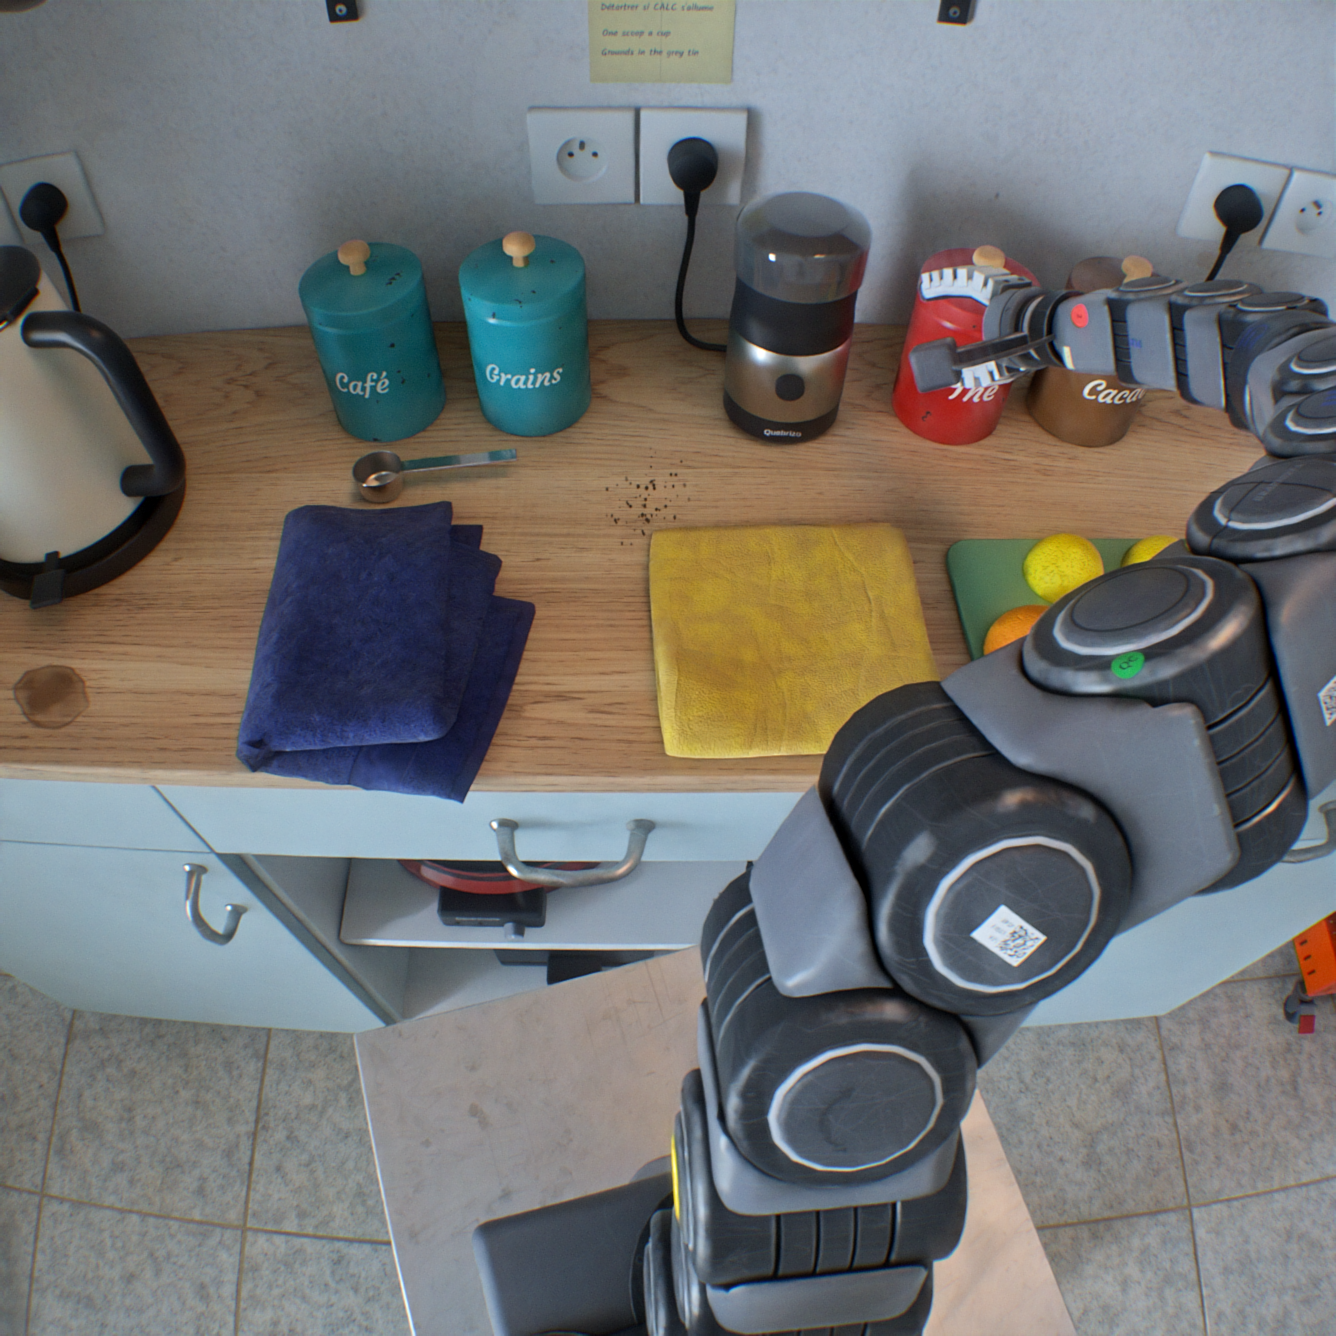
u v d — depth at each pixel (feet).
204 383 2.632
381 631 2.017
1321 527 0.637
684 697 1.970
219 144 2.279
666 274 2.688
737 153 2.341
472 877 3.195
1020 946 0.611
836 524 2.267
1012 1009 0.646
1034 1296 1.748
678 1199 0.782
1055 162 2.368
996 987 0.633
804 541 2.221
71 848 2.391
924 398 2.433
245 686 2.056
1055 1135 4.182
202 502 2.365
